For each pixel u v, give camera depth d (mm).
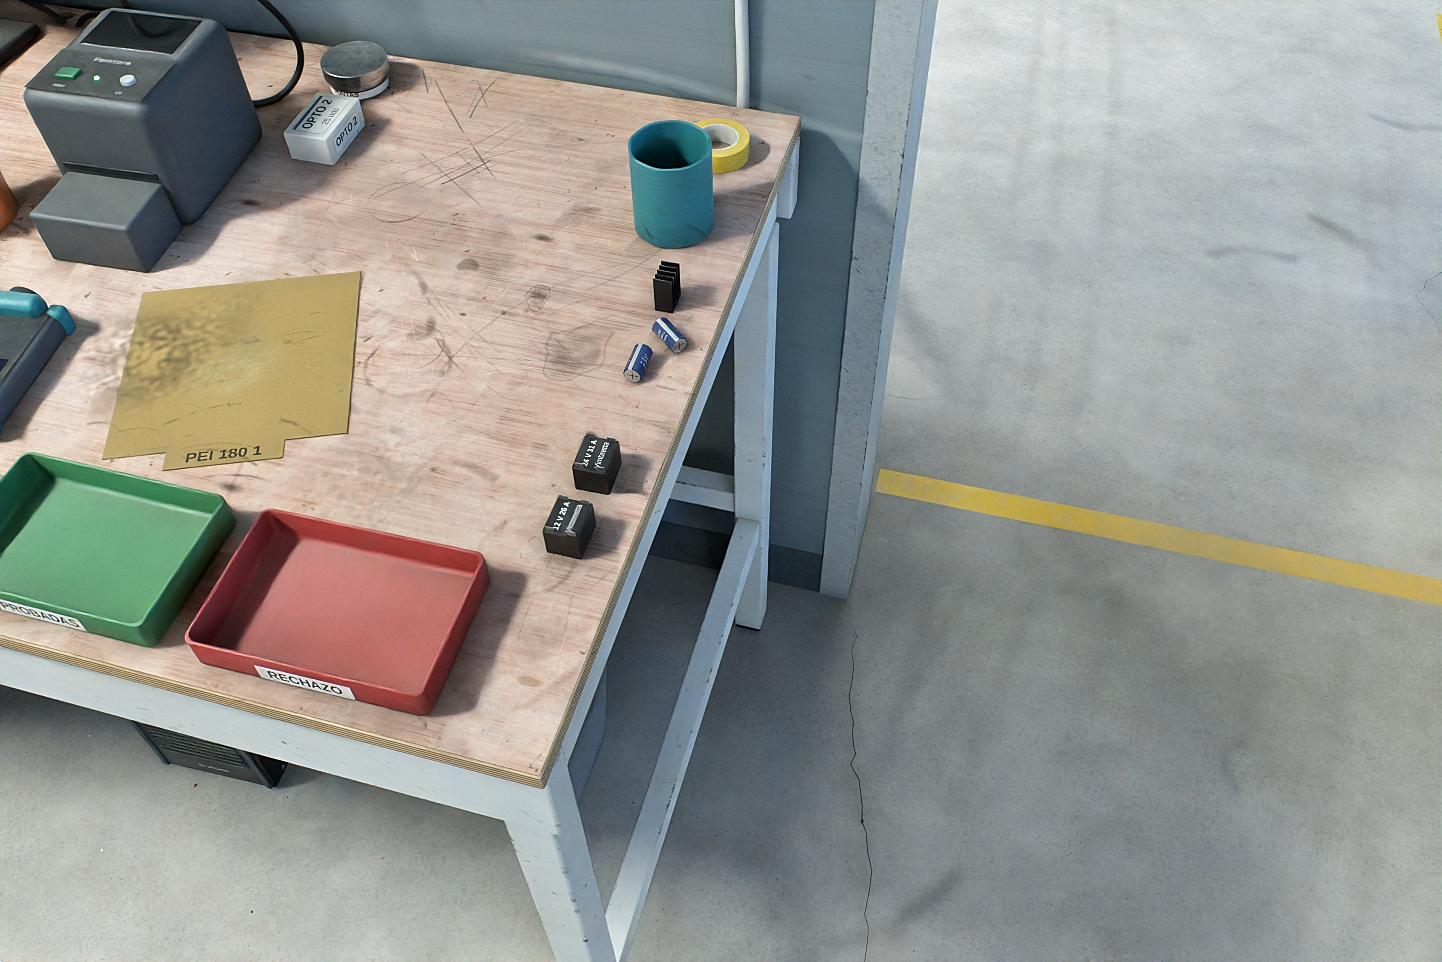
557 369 976
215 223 1098
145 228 1038
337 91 1210
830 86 1174
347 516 885
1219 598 1835
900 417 2074
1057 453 2019
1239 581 1854
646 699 1739
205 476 910
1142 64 2740
